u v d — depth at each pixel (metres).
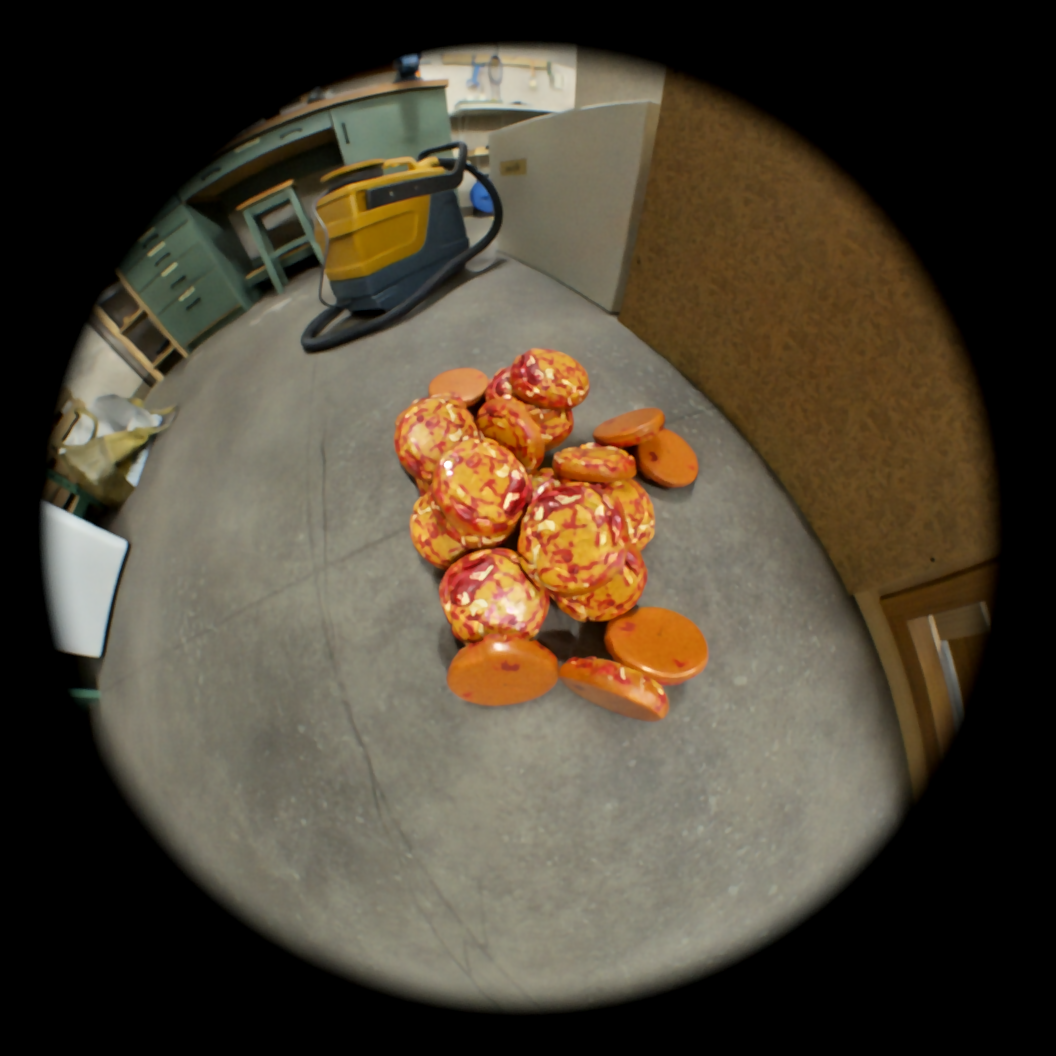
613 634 0.230
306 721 0.224
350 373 0.463
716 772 0.196
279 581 0.292
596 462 0.262
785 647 0.244
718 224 0.209
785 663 0.236
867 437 0.183
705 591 0.280
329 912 0.110
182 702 0.205
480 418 0.292
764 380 0.297
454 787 0.205
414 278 0.550
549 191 0.421
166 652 0.233
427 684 0.249
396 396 0.419
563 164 0.330
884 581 0.197
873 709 0.181
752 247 0.194
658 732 0.222
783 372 0.262
